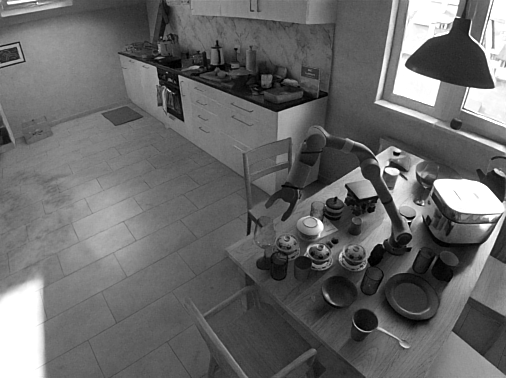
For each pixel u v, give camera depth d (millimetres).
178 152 3407
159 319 1699
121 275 1961
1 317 1599
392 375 779
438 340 858
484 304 1250
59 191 2772
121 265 2035
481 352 1360
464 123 1762
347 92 2283
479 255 1151
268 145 1773
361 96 2200
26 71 3593
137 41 4520
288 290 1049
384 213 1397
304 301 1010
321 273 1111
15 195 2707
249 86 2549
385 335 890
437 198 1180
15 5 3000
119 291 1852
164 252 2151
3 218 2406
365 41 1980
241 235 2307
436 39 862
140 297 1823
